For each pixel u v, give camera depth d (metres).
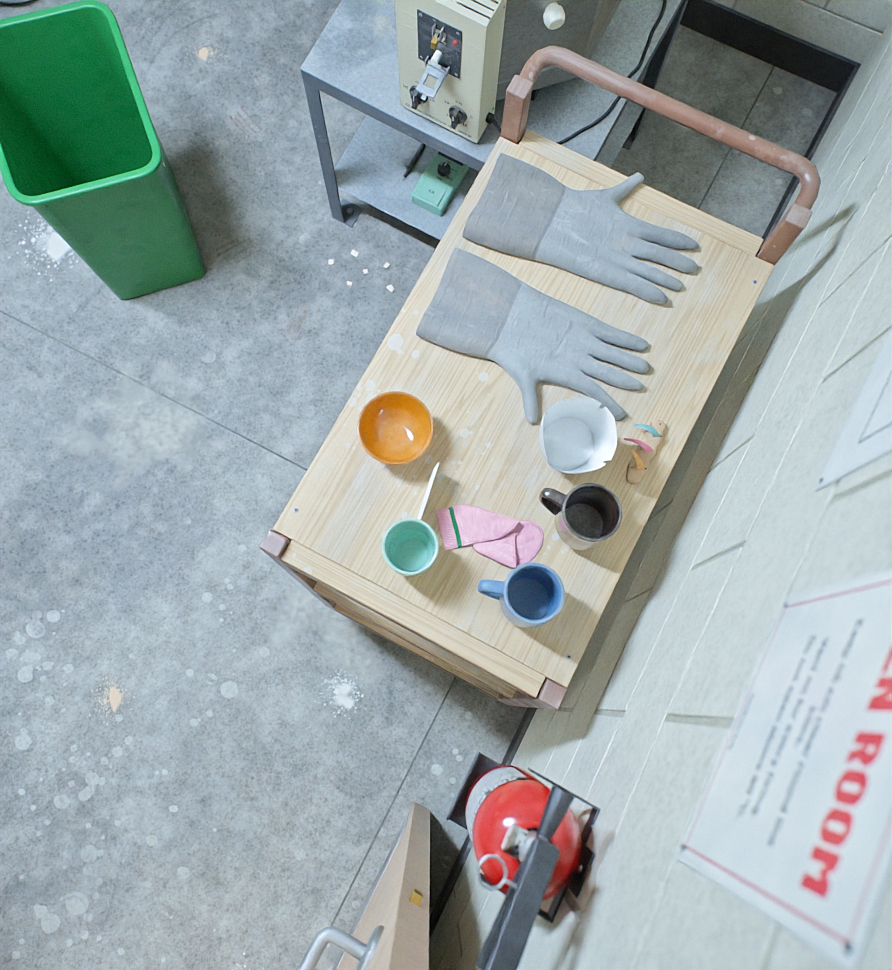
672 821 0.737
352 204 2.359
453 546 1.246
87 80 2.060
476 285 1.316
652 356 1.319
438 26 1.536
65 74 2.028
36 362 2.245
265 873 1.986
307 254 2.328
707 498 1.272
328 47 1.830
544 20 1.573
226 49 2.457
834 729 0.533
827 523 0.731
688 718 0.841
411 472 1.271
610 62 1.835
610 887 0.816
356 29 1.841
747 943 0.519
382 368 1.307
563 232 1.343
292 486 2.185
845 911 0.435
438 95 1.703
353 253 2.327
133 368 2.247
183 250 2.148
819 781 0.520
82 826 2.003
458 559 1.244
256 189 2.366
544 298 1.308
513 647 1.217
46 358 2.248
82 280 2.297
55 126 2.151
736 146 1.296
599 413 1.207
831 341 1.044
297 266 2.319
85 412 2.218
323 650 2.096
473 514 1.247
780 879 0.510
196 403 2.229
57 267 2.304
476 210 1.344
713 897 0.591
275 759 2.039
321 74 1.816
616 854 0.846
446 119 1.756
